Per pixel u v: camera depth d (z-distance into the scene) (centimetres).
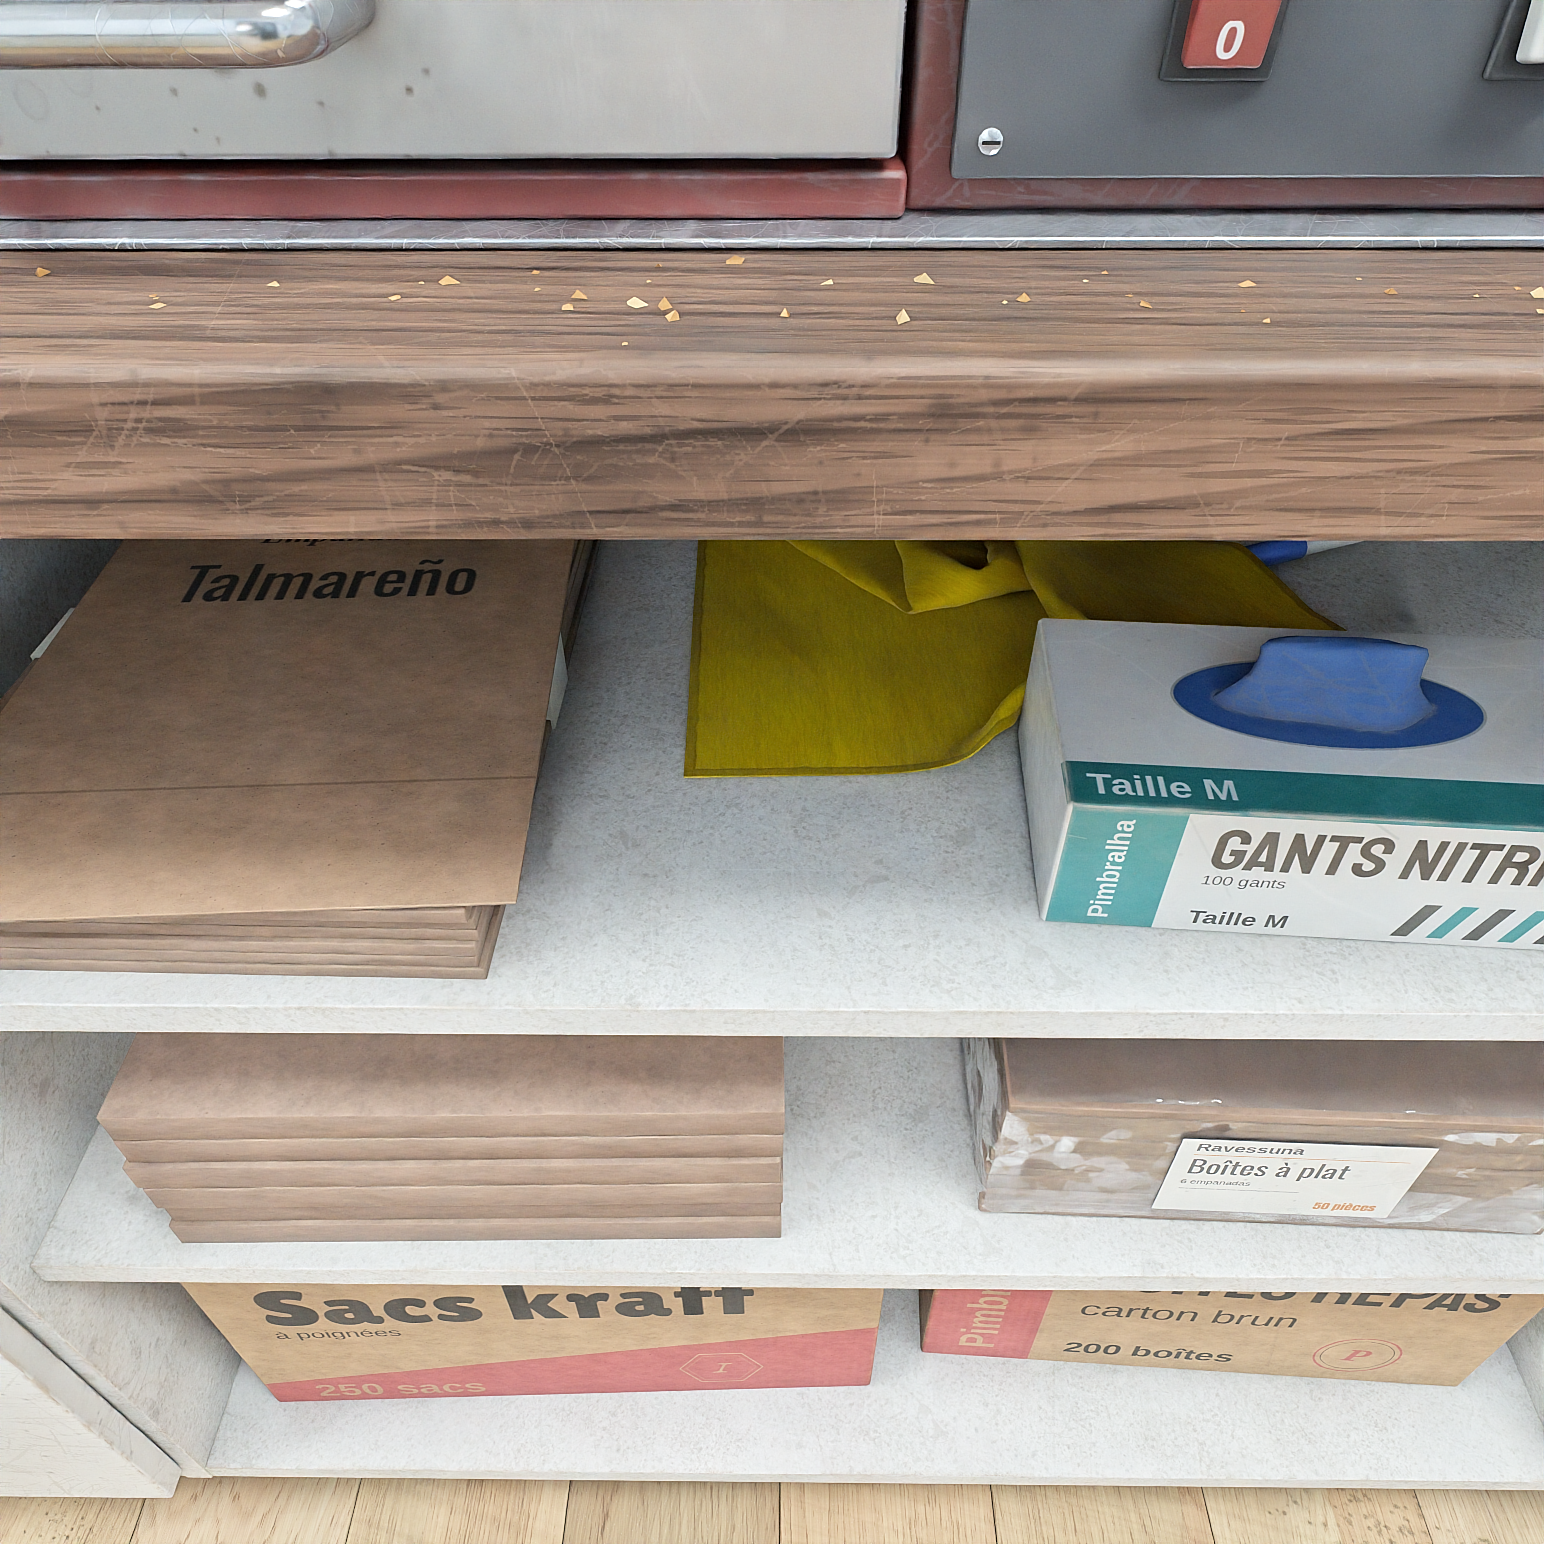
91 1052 64.6
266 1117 52.3
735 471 23.2
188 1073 54.0
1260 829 41.8
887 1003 43.5
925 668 58.6
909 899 47.3
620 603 63.3
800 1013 43.4
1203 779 42.6
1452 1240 60.0
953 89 25.6
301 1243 60.1
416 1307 70.1
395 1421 79.5
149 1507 86.0
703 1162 54.8
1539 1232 59.8
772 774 52.7
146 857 43.4
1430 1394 80.5
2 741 48.4
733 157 25.7
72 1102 62.9
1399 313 23.4
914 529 24.0
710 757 53.6
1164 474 23.1
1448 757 43.5
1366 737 44.3
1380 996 43.6
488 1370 77.2
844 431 22.6
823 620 61.8
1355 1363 79.0
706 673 58.4
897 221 26.9
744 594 63.7
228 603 56.0
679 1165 54.9
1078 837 42.8
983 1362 82.2
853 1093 66.6
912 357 21.9
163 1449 74.6
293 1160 54.9
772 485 23.4
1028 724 51.7
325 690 50.9
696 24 24.0
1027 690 52.5
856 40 24.1
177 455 23.1
